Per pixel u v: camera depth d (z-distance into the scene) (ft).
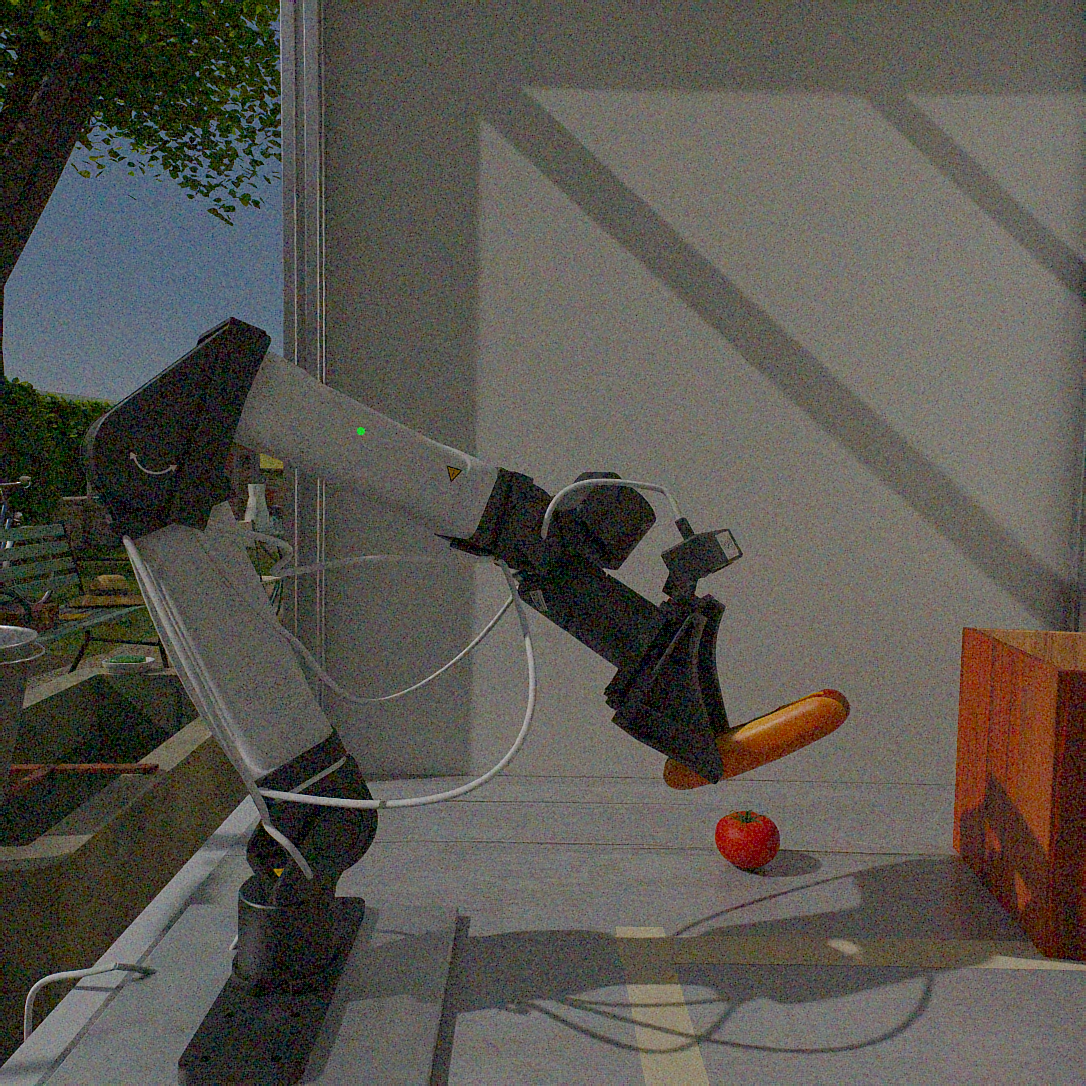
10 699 4.452
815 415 3.318
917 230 3.276
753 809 3.109
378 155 3.234
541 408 3.303
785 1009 1.941
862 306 3.292
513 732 3.387
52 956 4.010
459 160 3.238
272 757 1.803
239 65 25.614
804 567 3.357
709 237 3.268
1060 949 2.187
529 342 3.286
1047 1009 1.980
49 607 11.909
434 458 1.958
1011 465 3.340
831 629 3.374
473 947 2.160
